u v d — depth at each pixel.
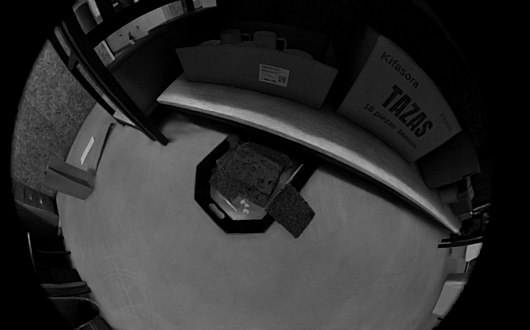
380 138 0.286
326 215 0.401
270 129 0.304
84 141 0.569
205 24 0.428
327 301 0.291
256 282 0.336
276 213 0.354
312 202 0.417
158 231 0.387
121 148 0.509
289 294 0.316
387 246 0.334
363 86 0.207
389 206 0.391
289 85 0.286
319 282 0.323
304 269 0.345
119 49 1.568
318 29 0.350
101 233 0.359
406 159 0.263
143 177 0.455
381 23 0.157
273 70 0.262
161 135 0.451
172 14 0.912
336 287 0.308
